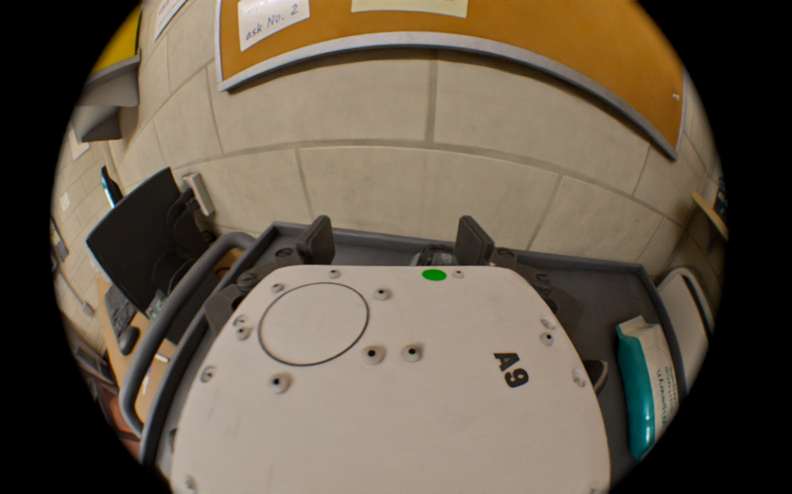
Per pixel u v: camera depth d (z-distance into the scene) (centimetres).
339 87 20.5
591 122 14.7
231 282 20.5
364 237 26.8
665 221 14.6
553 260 22.5
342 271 6.3
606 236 23.7
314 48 15.8
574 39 8.2
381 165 26.7
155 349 9.9
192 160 31.8
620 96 9.3
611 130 13.7
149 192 22.5
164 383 7.3
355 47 15.6
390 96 20.5
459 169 24.8
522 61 12.9
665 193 12.2
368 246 27.8
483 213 28.1
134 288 18.2
